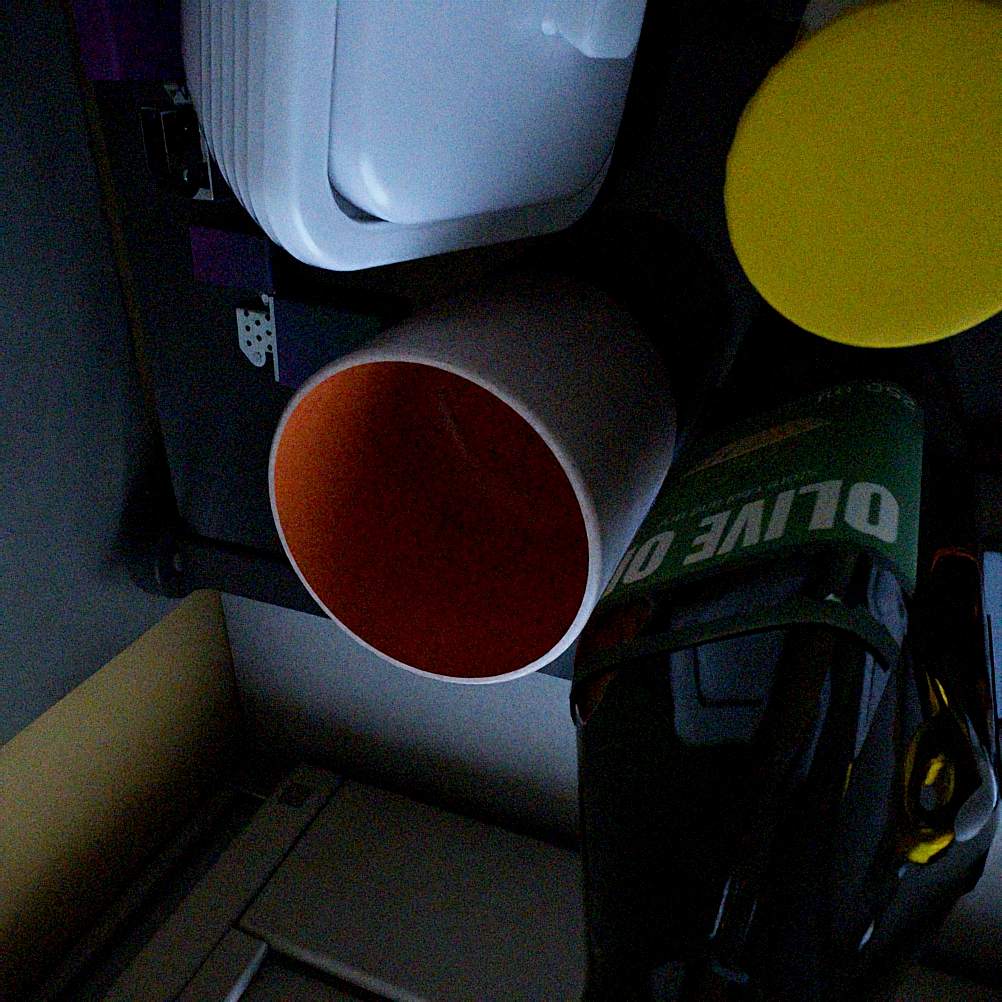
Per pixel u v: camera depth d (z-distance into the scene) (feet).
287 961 1.159
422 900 1.185
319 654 1.347
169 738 1.334
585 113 0.585
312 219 0.495
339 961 1.110
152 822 1.330
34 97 0.928
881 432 0.508
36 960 1.159
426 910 1.172
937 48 0.262
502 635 0.715
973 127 0.267
